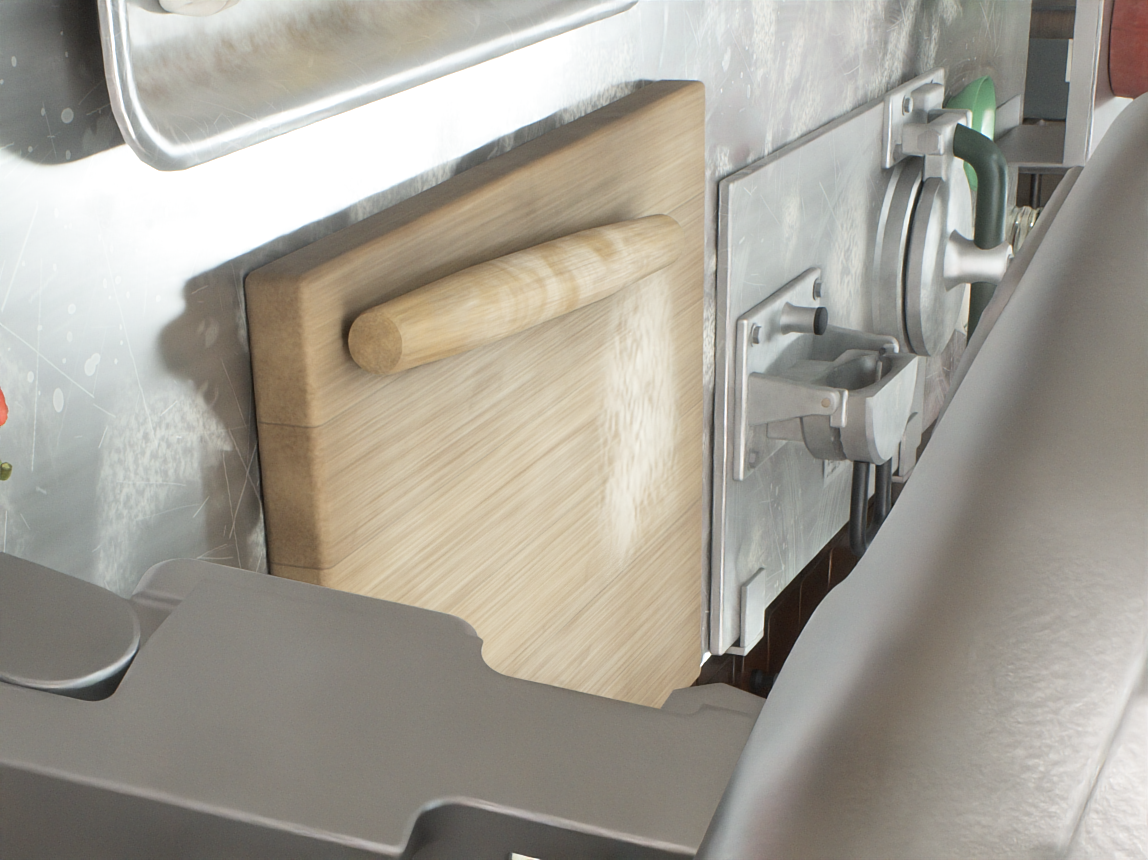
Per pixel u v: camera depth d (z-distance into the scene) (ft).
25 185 1.886
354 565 2.390
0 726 0.438
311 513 2.313
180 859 0.436
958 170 4.404
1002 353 0.420
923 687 0.379
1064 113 14.111
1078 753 0.366
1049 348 0.411
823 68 3.902
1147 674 0.369
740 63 3.498
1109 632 0.374
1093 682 0.370
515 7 2.590
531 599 2.864
